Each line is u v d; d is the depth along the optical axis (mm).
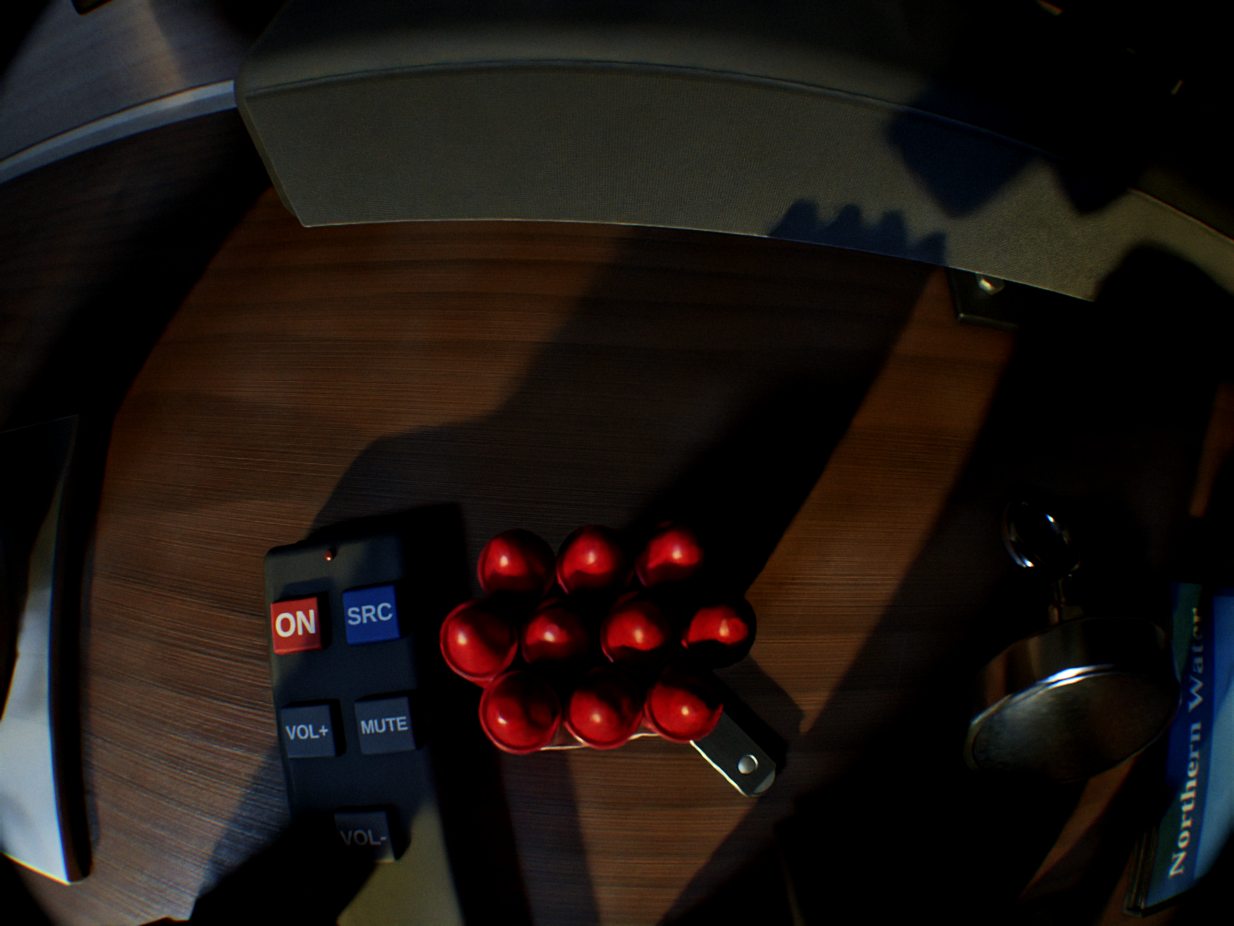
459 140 150
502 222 244
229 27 249
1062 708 133
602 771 175
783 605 194
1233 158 145
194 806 161
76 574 186
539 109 141
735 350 225
